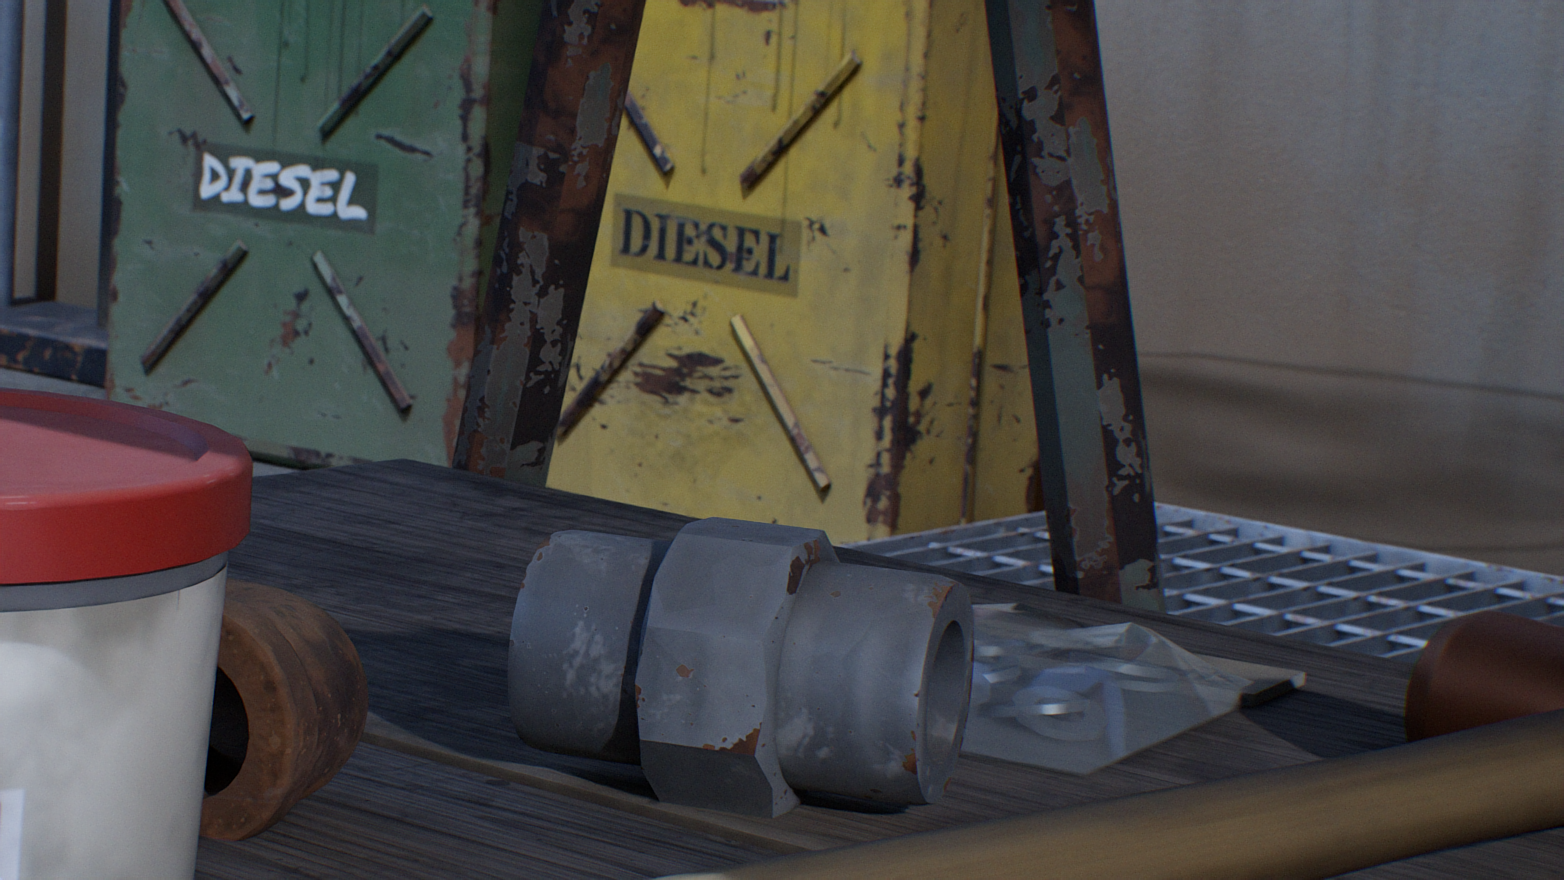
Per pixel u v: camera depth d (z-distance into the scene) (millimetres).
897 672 759
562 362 1165
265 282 2979
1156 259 2842
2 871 624
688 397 2765
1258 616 2434
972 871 659
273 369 2983
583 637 779
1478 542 2700
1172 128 2823
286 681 733
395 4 2880
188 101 3006
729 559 774
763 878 636
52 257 3578
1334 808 719
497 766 814
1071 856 674
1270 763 853
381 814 767
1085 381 1035
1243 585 2551
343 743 756
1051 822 681
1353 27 2725
